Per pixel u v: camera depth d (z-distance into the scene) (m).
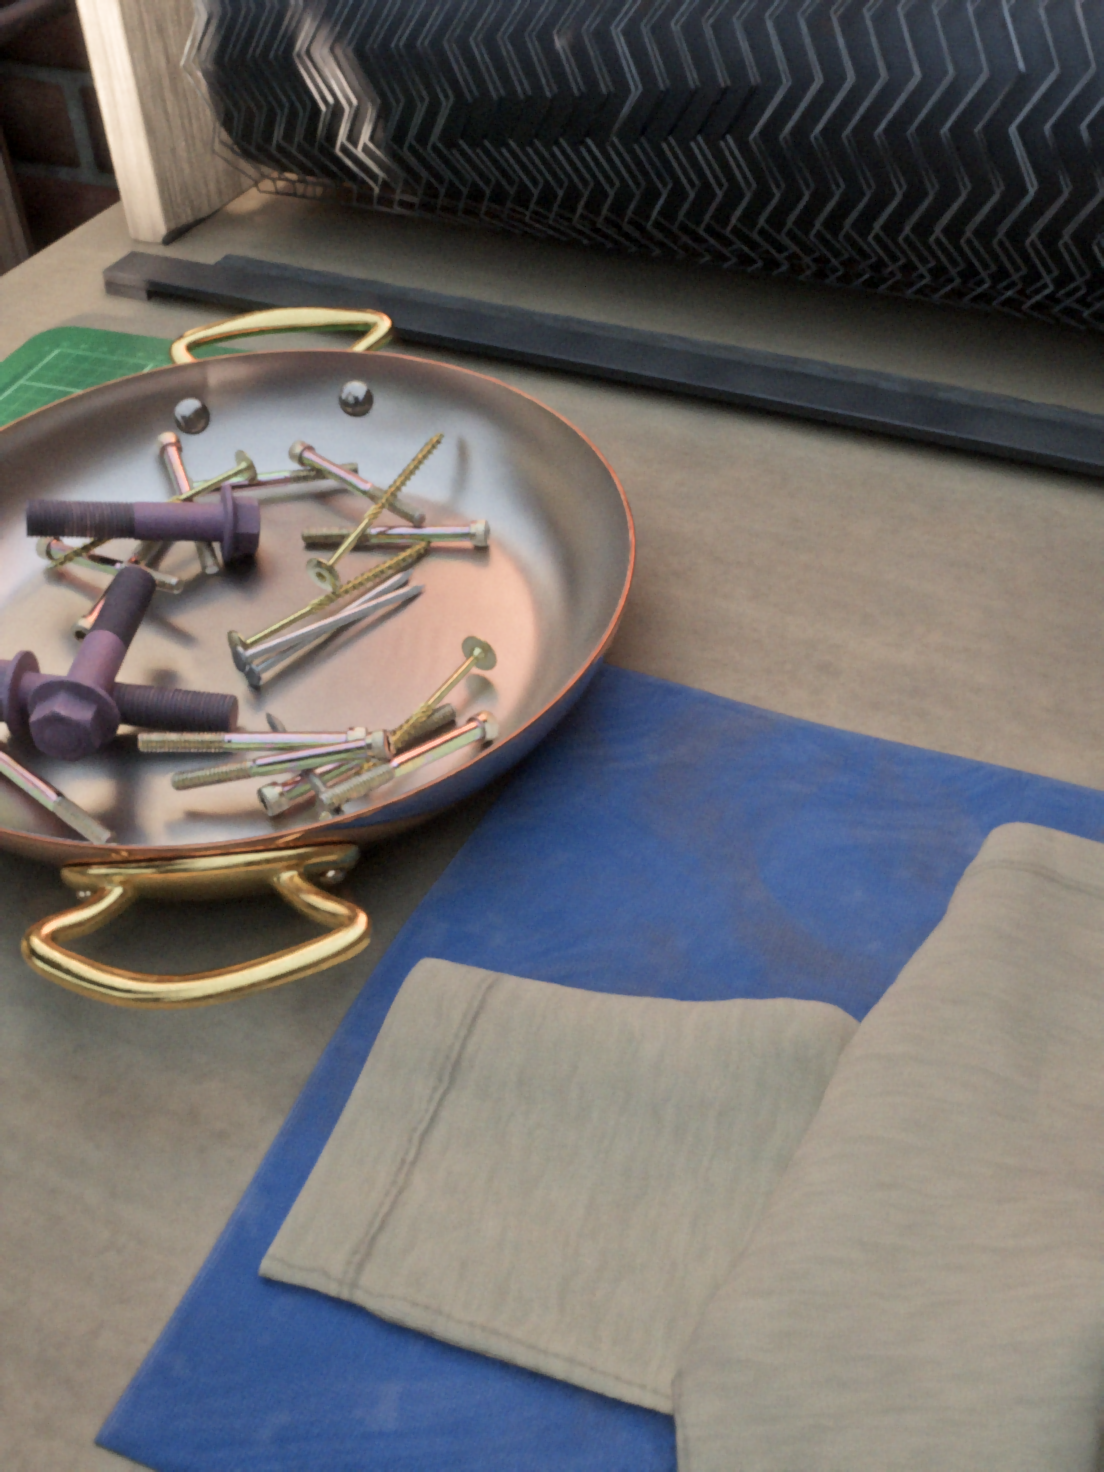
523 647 0.508
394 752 0.463
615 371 0.634
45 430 0.563
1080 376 0.638
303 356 0.583
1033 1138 0.342
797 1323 0.309
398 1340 0.335
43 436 0.563
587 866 0.439
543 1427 0.319
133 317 0.710
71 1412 0.326
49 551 0.546
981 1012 0.367
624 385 0.645
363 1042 0.396
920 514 0.566
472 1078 0.376
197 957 0.420
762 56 0.587
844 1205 0.326
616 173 0.646
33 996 0.412
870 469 0.590
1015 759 0.467
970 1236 0.318
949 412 0.597
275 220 0.786
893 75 0.571
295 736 0.457
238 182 0.807
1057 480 0.580
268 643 0.497
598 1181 0.357
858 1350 0.303
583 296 0.708
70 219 1.156
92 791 0.468
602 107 0.620
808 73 0.583
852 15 0.573
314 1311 0.341
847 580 0.537
